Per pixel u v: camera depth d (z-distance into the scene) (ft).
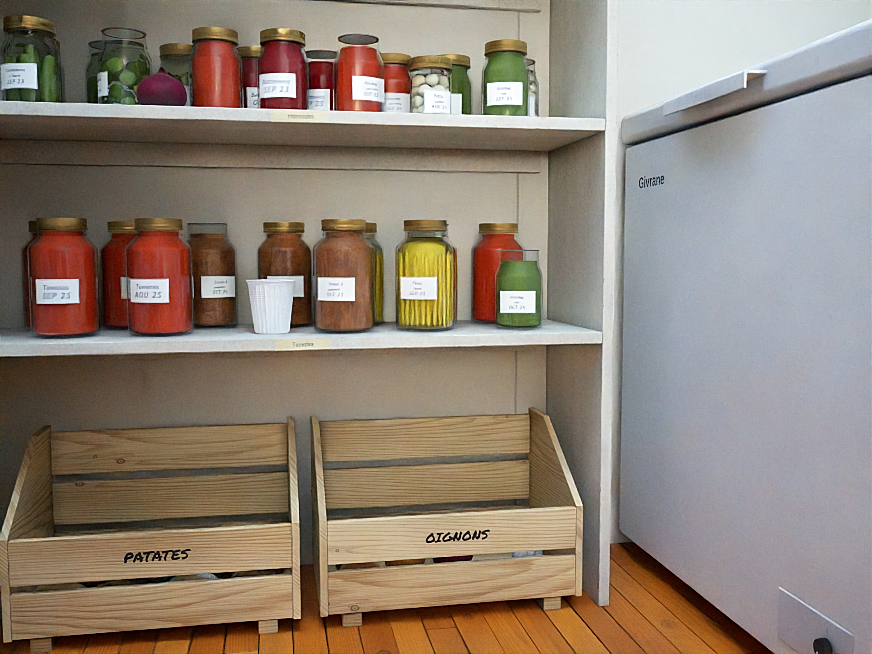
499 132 4.489
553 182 5.264
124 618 4.171
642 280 5.083
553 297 5.304
